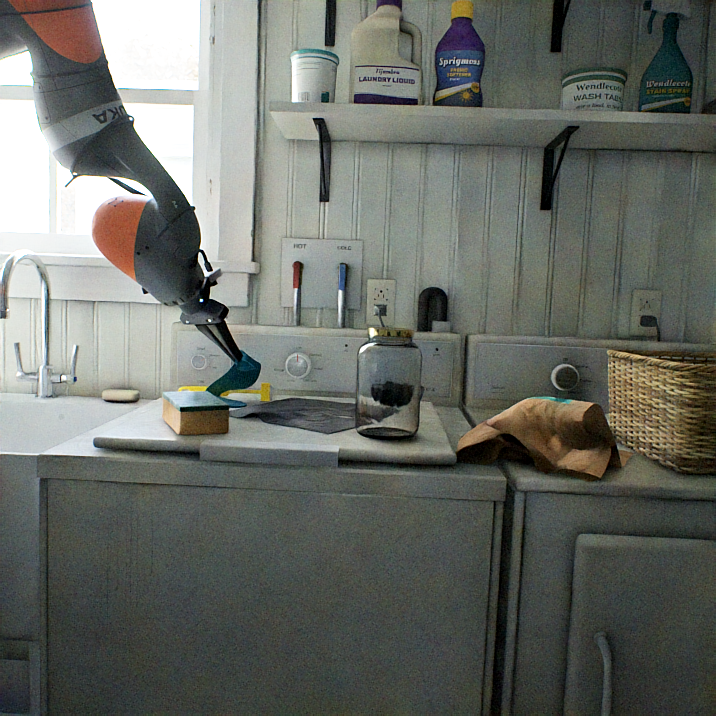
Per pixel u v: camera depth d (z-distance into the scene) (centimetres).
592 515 97.5
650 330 164.9
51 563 100.1
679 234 163.1
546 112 137.5
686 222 162.8
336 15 161.7
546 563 98.4
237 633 100.0
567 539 97.9
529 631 99.4
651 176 162.2
